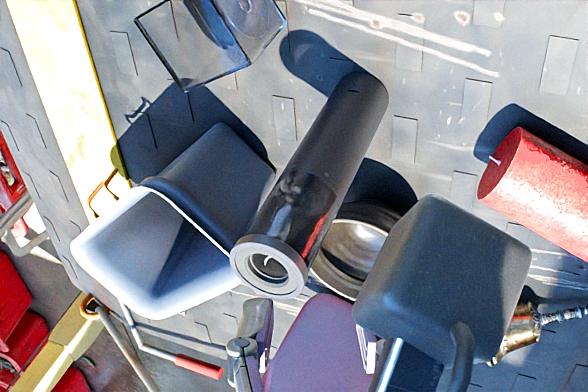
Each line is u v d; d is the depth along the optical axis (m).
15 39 0.660
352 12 0.483
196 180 0.550
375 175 0.589
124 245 0.675
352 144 0.455
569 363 0.661
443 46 0.472
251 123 0.607
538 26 0.430
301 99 0.563
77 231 0.899
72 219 0.885
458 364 0.089
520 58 0.452
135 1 0.559
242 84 0.578
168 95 0.626
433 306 0.098
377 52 0.499
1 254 2.773
